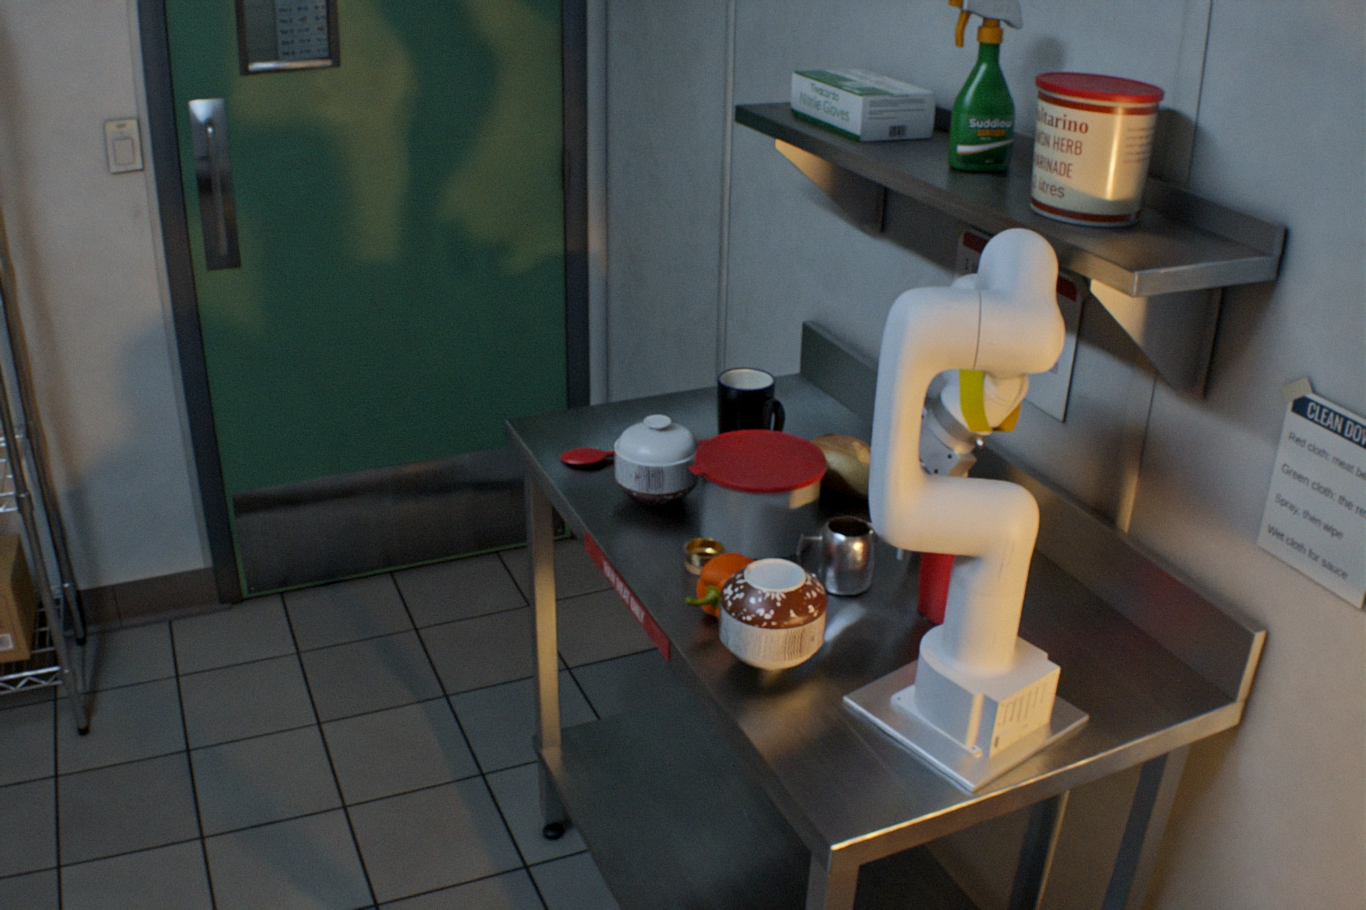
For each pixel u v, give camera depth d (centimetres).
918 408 124.3
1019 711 132.4
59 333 274.0
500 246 310.7
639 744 237.2
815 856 124.7
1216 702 141.7
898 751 134.5
